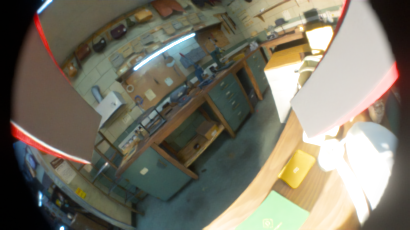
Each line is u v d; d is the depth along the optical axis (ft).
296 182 0.595
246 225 0.488
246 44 7.727
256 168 3.146
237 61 5.127
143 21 3.918
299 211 0.339
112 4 2.219
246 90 6.383
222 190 3.160
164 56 4.805
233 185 3.110
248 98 5.417
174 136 5.577
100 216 1.717
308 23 3.204
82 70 2.820
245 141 4.504
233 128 5.003
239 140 4.783
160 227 2.511
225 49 6.825
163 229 2.395
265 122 4.593
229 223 0.655
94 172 3.209
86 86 3.073
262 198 0.721
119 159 4.103
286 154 0.929
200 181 4.038
